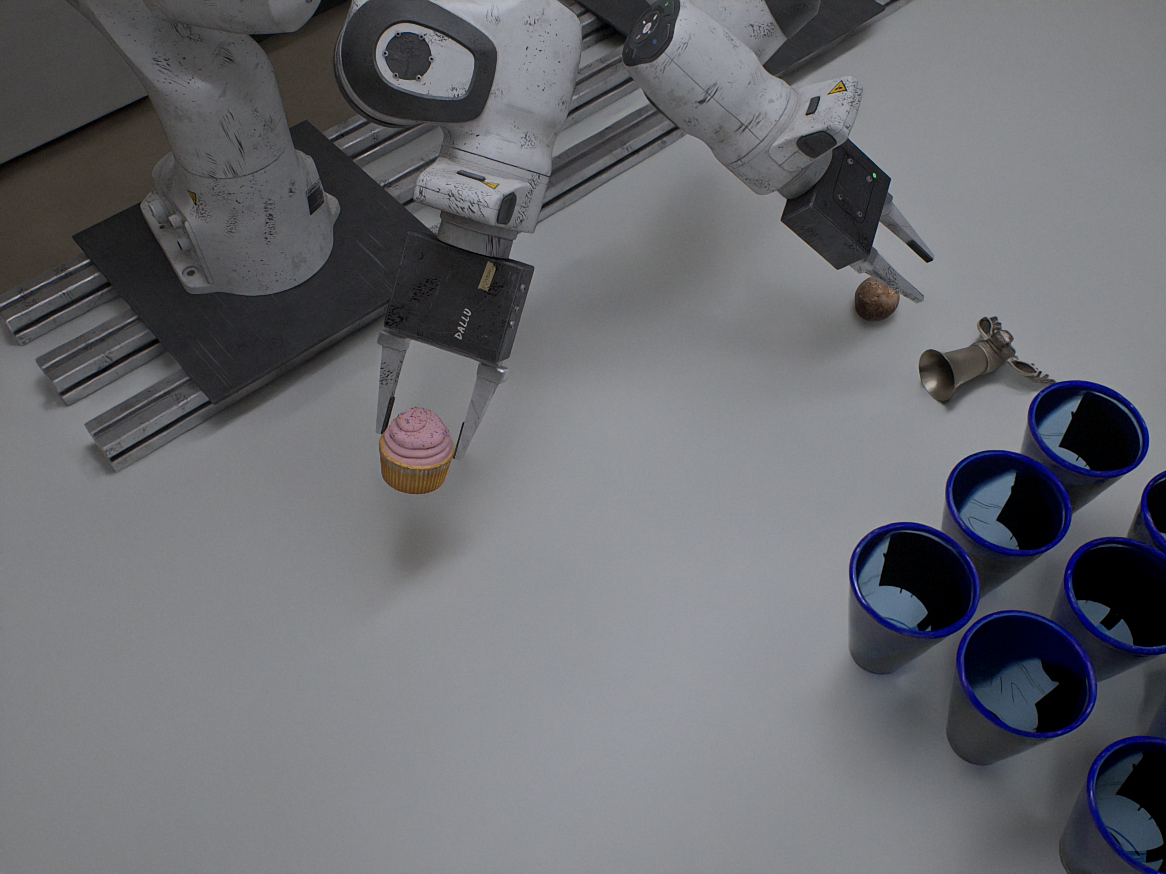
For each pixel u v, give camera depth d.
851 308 1.190
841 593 0.992
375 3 0.789
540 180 0.858
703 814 0.877
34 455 1.069
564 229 1.256
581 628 0.969
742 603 0.985
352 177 1.234
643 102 1.388
